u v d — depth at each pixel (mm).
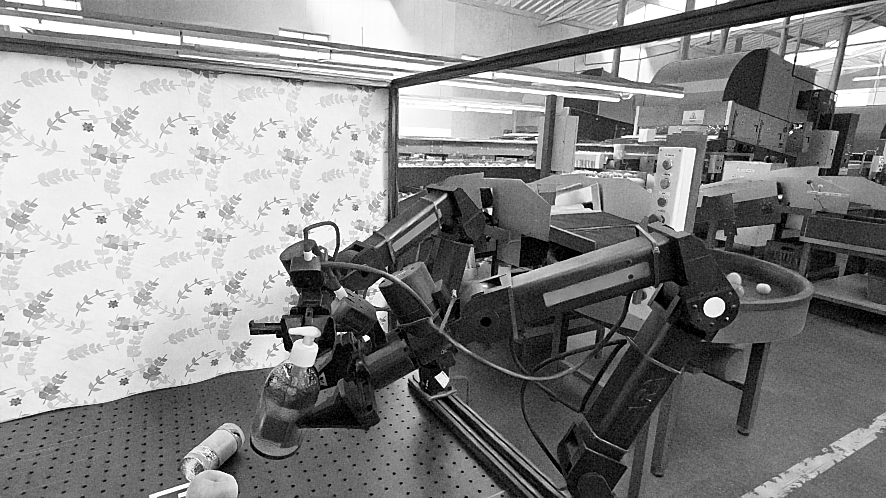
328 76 1014
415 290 532
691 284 506
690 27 477
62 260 863
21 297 846
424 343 546
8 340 847
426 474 769
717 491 1745
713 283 505
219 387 1012
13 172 804
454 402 948
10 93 781
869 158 14478
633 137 9234
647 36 519
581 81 6195
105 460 776
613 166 6507
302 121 1029
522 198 2270
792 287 1927
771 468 1883
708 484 1780
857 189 4092
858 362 2884
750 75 8231
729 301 509
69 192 844
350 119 1090
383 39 10627
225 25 9090
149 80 872
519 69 5721
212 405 944
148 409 923
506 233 2285
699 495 1722
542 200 2142
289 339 681
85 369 916
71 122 824
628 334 1874
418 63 5050
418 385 998
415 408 958
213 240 995
